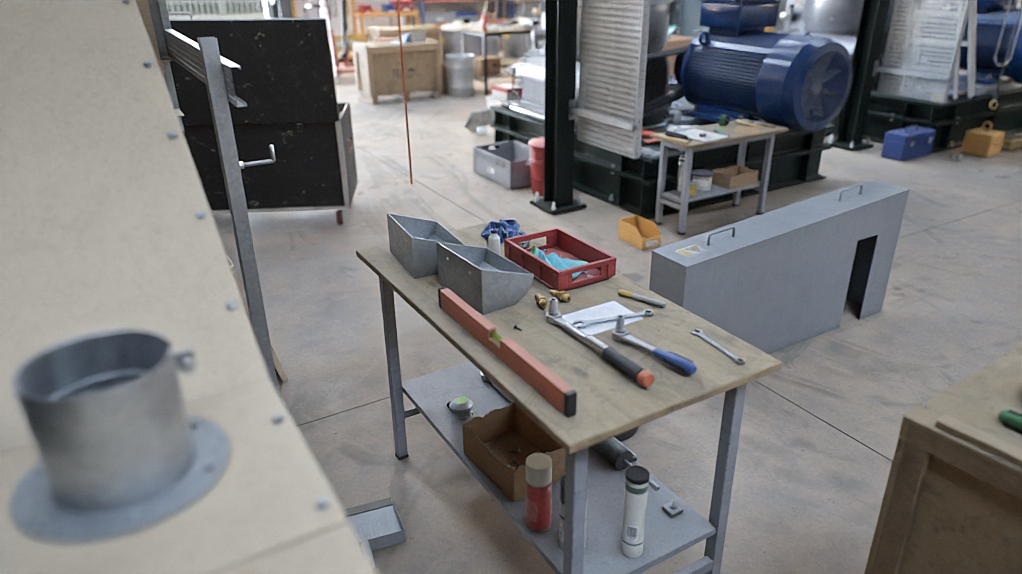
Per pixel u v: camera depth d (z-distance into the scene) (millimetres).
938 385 3055
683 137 4481
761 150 5424
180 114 2767
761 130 4720
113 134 1292
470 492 2461
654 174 4947
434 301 1976
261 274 4148
